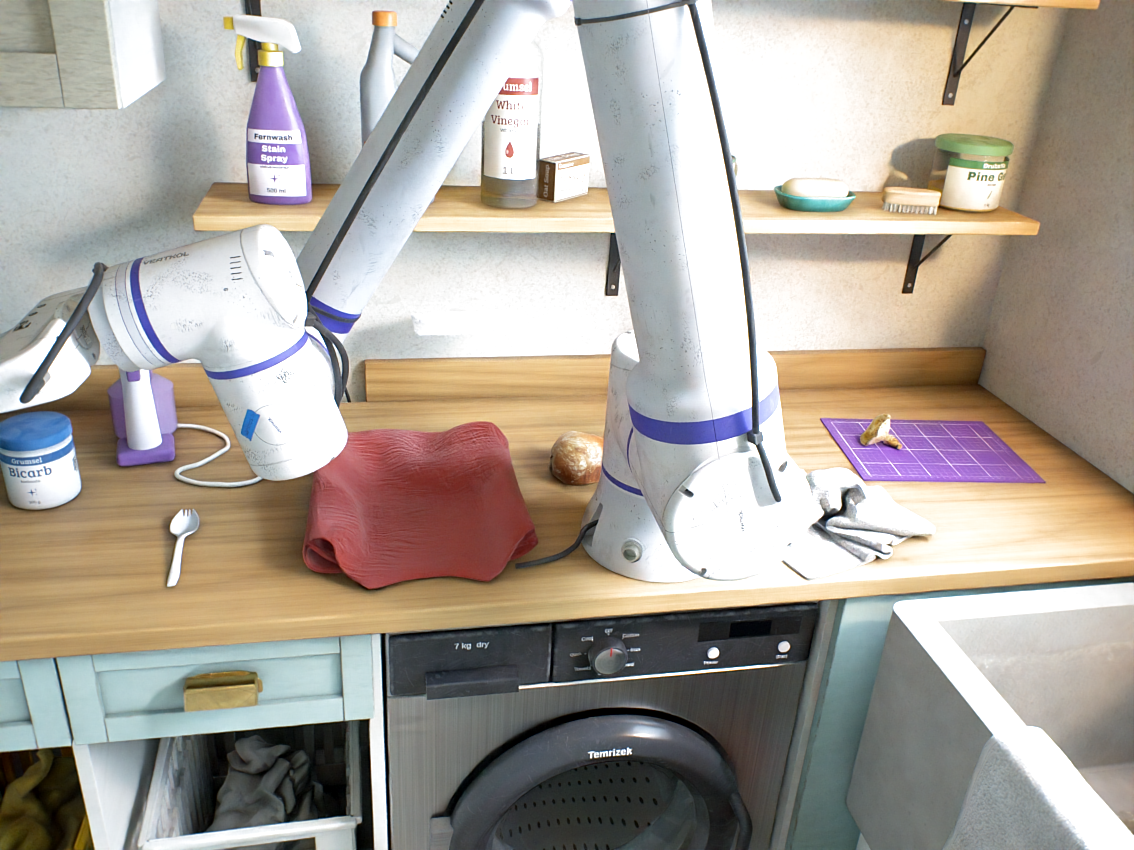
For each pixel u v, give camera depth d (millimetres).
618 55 806
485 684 1249
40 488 1283
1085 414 1624
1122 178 1527
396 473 1369
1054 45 1653
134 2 1225
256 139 1338
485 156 1412
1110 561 1338
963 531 1385
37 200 1451
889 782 1262
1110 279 1559
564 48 1502
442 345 1676
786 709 1417
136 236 1501
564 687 1317
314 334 1004
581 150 1576
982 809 1047
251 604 1142
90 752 1201
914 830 1206
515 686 1260
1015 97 1680
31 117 1401
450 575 1210
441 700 1285
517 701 1311
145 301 838
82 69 1112
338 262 982
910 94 1641
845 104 1627
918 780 1193
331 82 1459
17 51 1098
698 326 914
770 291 1752
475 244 1610
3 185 1433
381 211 967
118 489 1359
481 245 1612
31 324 886
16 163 1424
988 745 1037
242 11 1394
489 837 1357
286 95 1326
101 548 1228
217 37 1403
